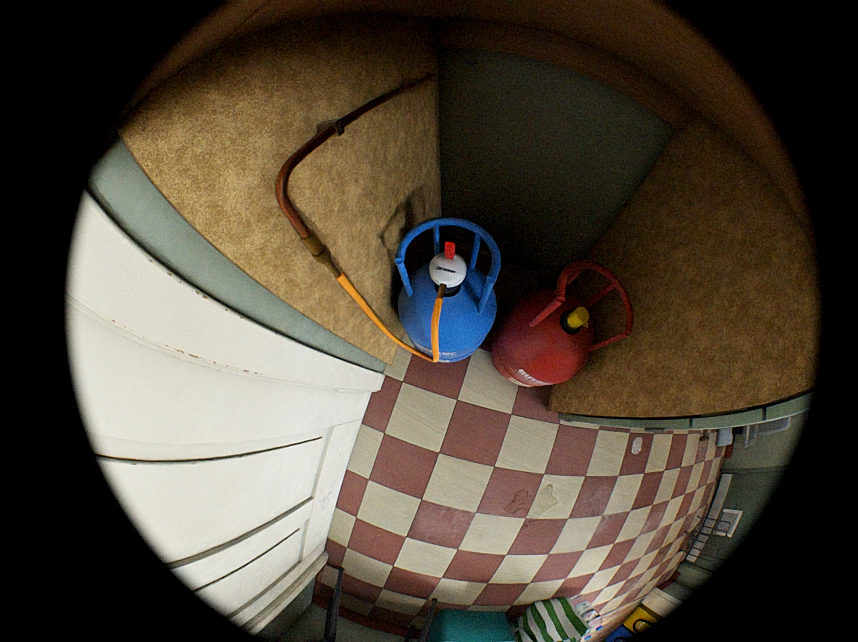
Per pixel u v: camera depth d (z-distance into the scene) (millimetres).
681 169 205
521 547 455
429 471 609
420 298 451
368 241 373
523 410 688
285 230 187
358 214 313
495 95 346
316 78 113
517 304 520
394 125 291
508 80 298
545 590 305
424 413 691
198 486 80
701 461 429
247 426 194
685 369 194
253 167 115
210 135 58
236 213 120
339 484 548
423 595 339
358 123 214
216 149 71
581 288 702
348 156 232
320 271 270
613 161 371
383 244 435
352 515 520
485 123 429
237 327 159
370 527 503
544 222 676
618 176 400
